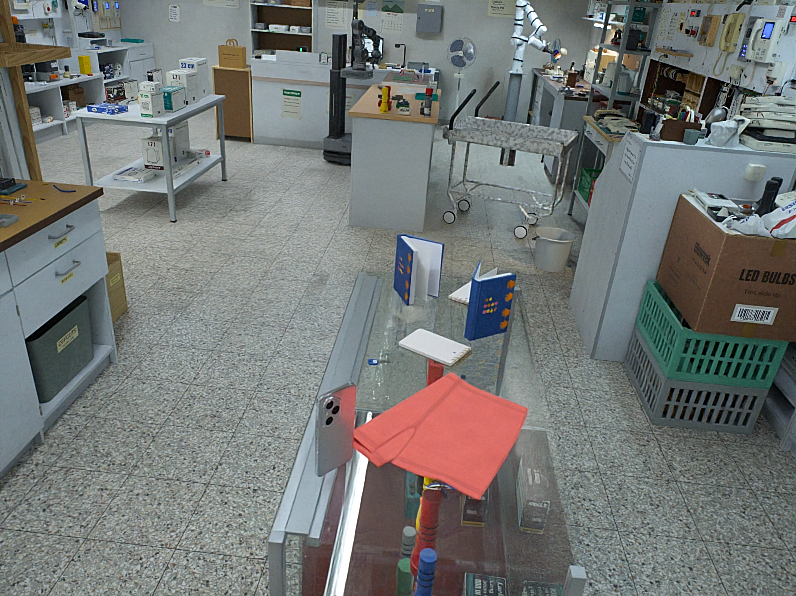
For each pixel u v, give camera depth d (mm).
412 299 1588
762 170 2741
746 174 2773
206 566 1956
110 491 2209
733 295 2464
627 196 2923
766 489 2460
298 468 1039
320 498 989
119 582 1883
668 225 2928
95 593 1844
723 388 2677
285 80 6751
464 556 1493
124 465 2330
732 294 2462
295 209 5124
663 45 4674
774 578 2069
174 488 2243
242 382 2864
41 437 2393
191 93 4889
